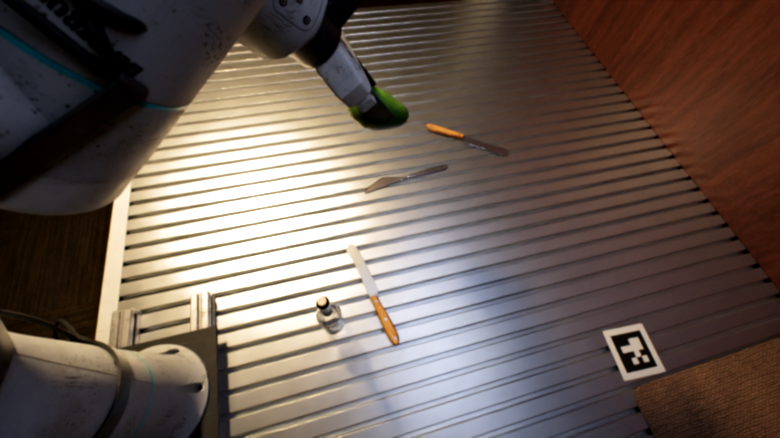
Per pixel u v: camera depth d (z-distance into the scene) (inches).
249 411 21.36
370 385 22.15
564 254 27.73
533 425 21.77
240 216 27.15
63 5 5.00
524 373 23.64
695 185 32.24
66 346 12.56
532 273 27.23
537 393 23.10
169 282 24.29
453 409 21.86
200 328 22.09
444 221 28.34
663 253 28.47
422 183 29.98
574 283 26.59
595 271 27.22
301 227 27.12
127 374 14.40
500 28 41.98
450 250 27.13
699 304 26.55
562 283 27.02
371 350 23.16
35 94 5.53
